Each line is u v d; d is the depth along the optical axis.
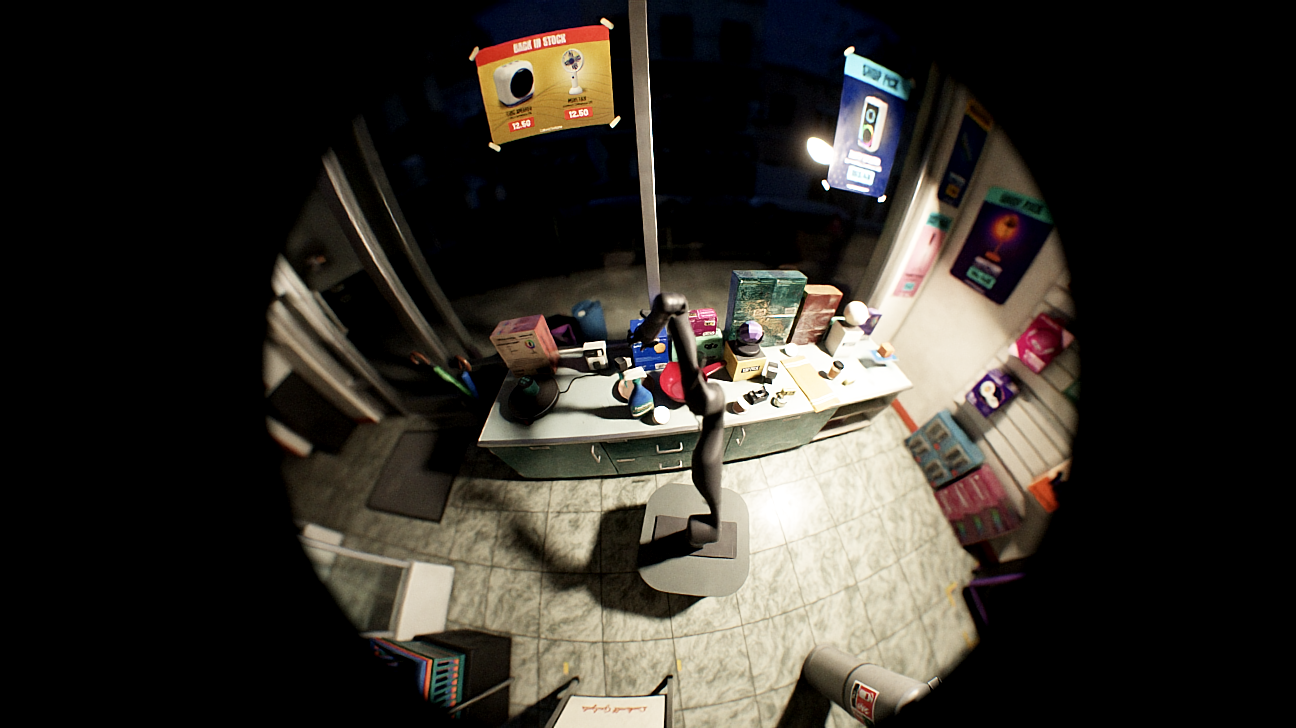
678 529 0.875
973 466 0.808
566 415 1.010
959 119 0.452
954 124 0.478
